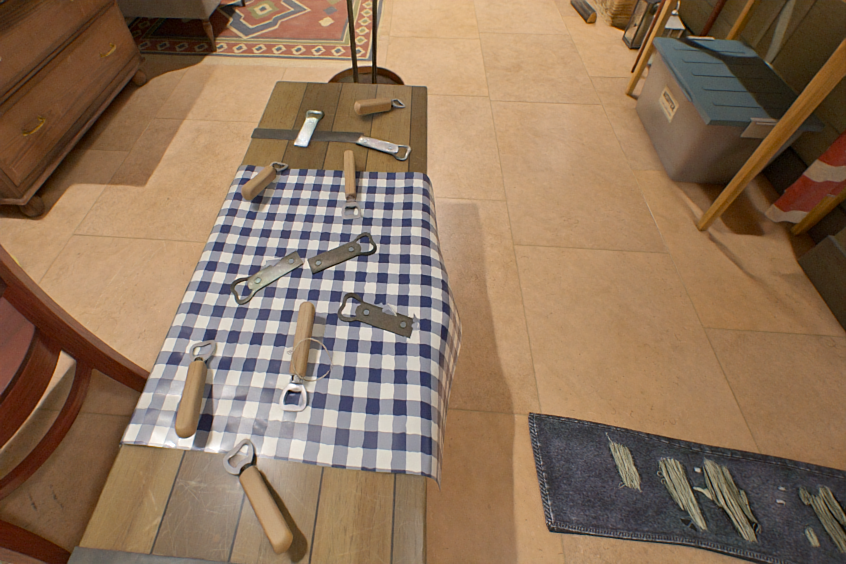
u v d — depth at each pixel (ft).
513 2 8.482
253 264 2.272
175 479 1.628
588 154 5.482
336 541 1.500
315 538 1.506
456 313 2.322
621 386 3.567
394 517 1.543
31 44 4.581
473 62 6.997
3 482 2.209
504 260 4.415
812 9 4.710
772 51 5.211
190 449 1.693
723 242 4.538
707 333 3.867
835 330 3.874
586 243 4.548
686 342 3.813
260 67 6.962
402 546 1.489
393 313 2.021
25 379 2.138
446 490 3.096
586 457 3.207
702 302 4.074
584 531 2.915
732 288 4.170
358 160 2.810
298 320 1.902
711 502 3.016
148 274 4.346
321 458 1.667
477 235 4.634
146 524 1.537
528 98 6.312
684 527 2.923
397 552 1.478
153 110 6.209
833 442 3.275
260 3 8.523
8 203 4.558
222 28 7.833
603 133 5.758
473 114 6.067
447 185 5.140
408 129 3.020
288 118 3.119
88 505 3.058
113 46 5.832
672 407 3.454
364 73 4.988
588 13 7.806
